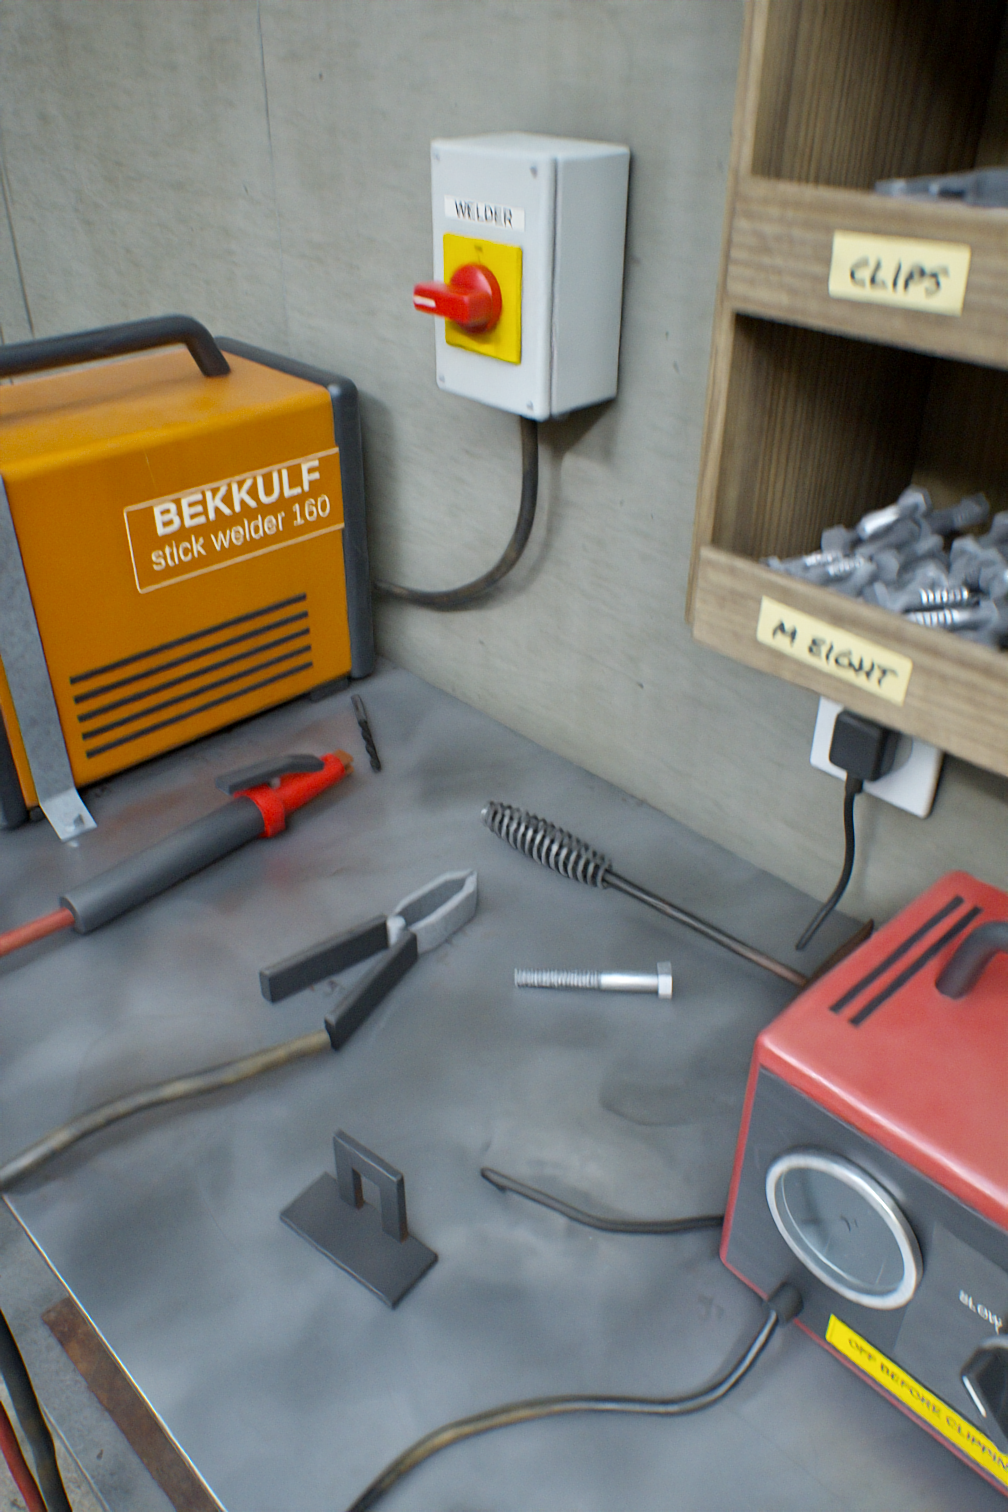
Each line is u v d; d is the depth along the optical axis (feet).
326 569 3.267
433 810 3.020
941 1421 1.642
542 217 2.249
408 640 3.574
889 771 2.379
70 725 2.904
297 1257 1.969
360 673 3.506
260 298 3.462
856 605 1.588
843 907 2.702
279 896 2.737
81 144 3.865
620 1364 1.820
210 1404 1.767
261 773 2.833
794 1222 1.716
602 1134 2.180
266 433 2.958
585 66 2.355
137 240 3.837
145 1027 2.396
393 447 3.270
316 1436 1.729
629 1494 1.664
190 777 3.140
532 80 2.462
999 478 2.006
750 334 1.628
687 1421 1.748
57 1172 2.106
